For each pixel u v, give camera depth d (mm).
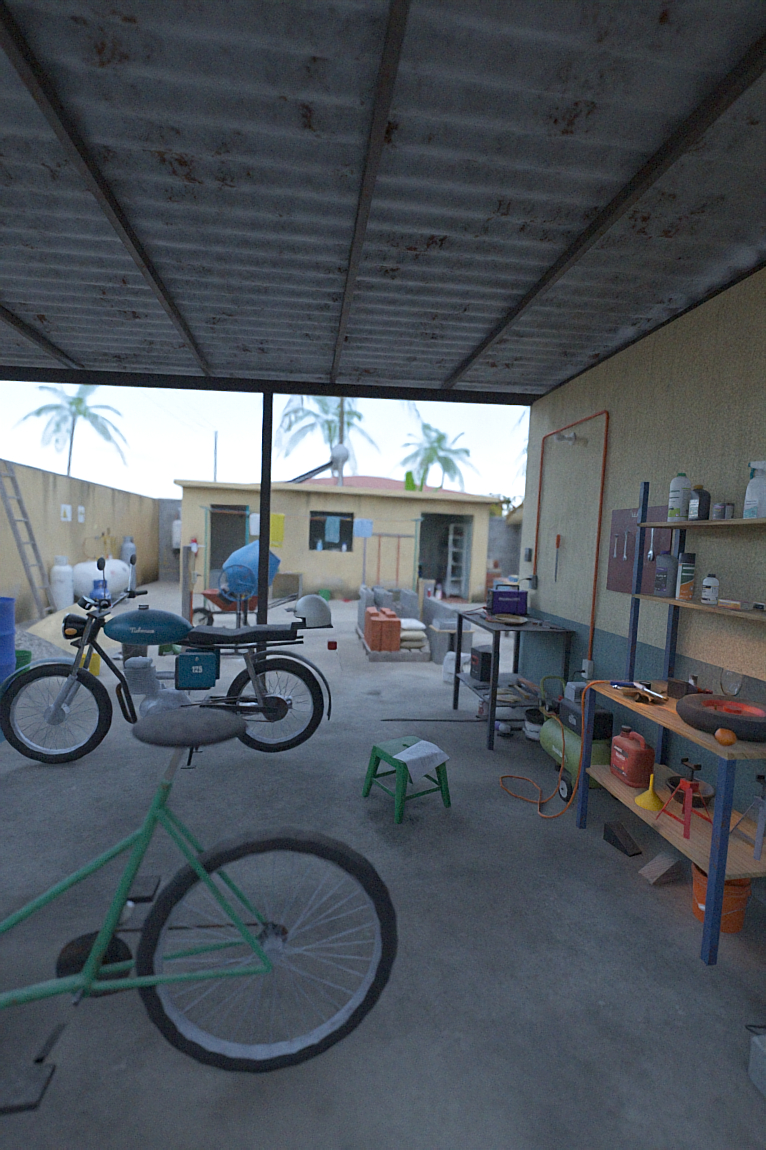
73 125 1646
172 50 1422
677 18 1337
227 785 2946
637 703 2274
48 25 1358
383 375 4282
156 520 14145
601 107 1615
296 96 1547
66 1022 1226
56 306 3016
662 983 1728
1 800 2677
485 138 1737
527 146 1768
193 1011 1550
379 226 2195
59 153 1796
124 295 2832
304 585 11774
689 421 2658
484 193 2020
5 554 7052
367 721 4086
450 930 1921
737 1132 1292
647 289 2751
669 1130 1289
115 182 1955
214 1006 1569
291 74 1488
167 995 1330
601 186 1975
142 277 2675
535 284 2688
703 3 1276
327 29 1356
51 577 8171
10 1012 1519
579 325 3273
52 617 6336
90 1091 1317
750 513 2047
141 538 12897
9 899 1976
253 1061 1366
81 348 3628
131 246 2236
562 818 2755
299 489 11243
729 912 1951
